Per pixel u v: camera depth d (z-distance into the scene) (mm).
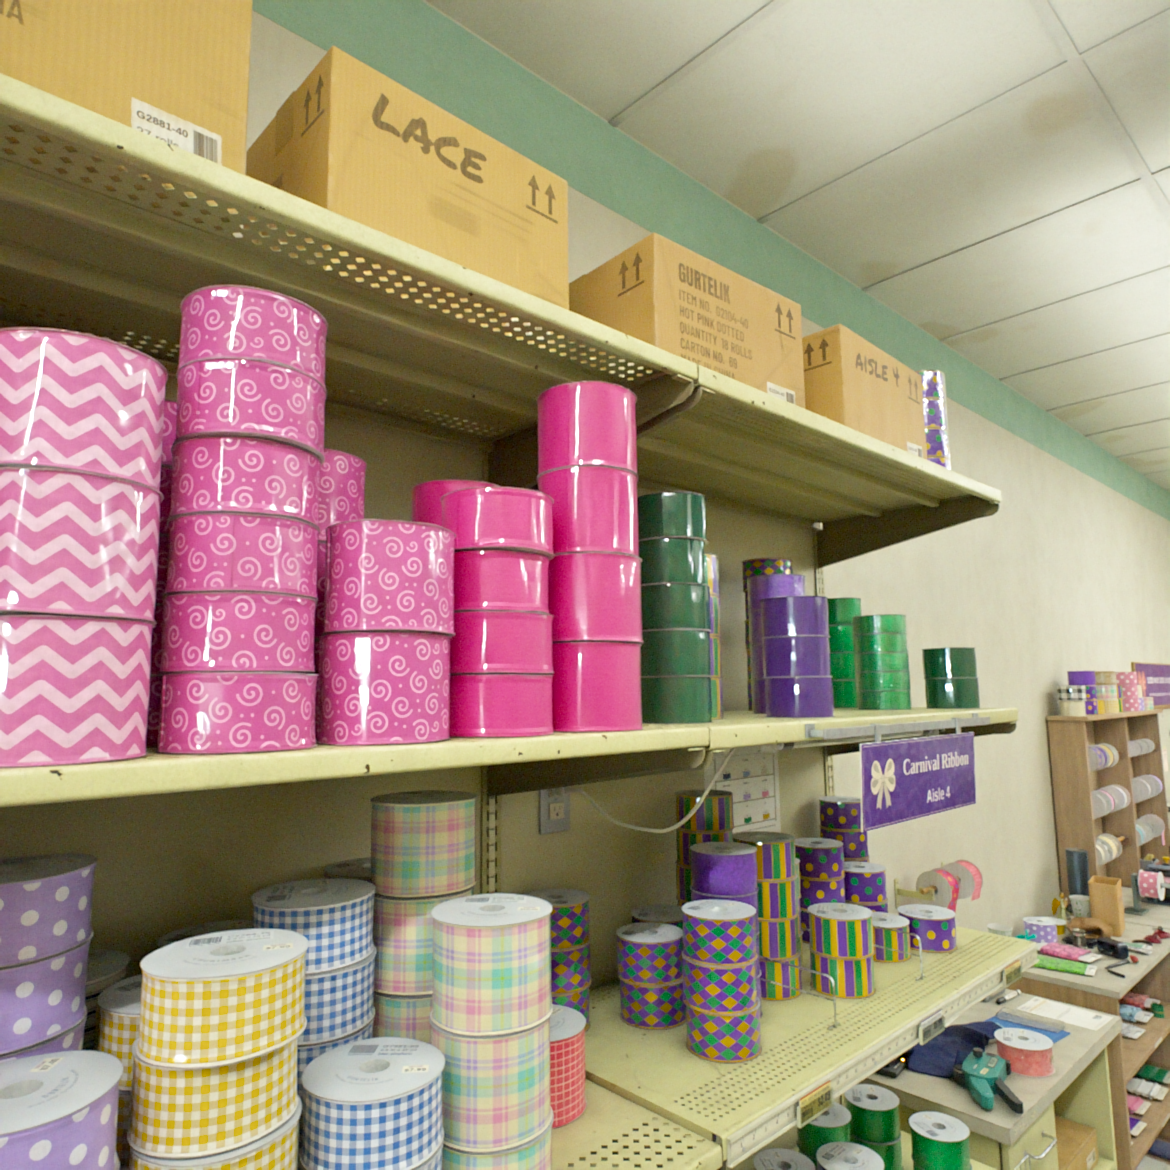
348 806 1174
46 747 552
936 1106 1899
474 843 970
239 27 759
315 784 1144
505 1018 792
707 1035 1169
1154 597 5125
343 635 749
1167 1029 2883
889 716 1353
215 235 768
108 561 588
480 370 1099
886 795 1258
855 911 1451
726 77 1801
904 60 1758
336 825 1159
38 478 568
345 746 725
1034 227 2404
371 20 1500
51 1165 534
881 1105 1716
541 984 822
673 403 1098
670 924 1401
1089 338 3179
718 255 2194
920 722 1365
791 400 1352
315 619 848
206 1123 608
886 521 1989
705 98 1864
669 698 1127
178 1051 605
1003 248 2517
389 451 1279
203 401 678
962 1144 1584
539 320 903
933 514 1904
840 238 2452
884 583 2661
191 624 659
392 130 948
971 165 2116
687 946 1208
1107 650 4310
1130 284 2754
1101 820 3912
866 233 2426
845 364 1471
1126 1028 2853
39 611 556
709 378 1099
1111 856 3524
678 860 1554
